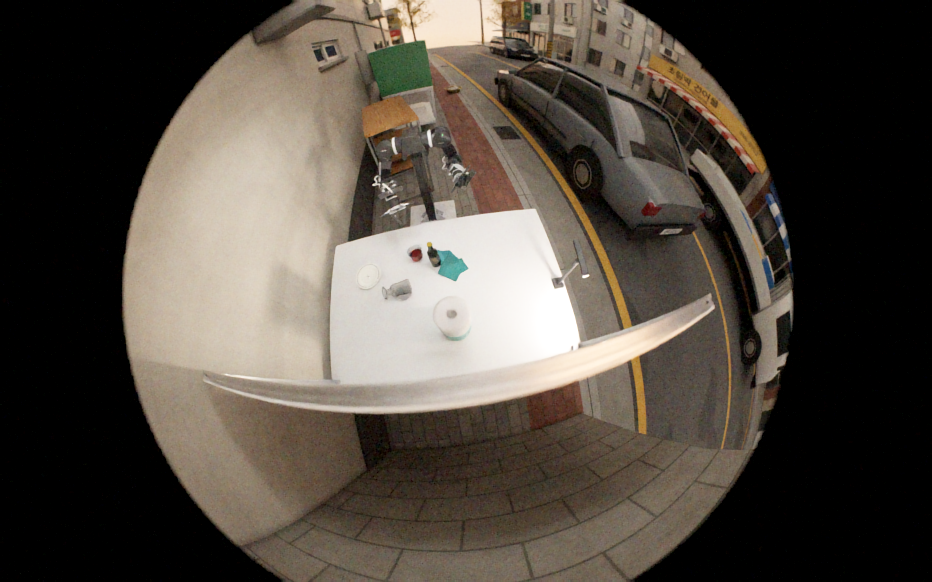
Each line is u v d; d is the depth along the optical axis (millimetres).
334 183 1399
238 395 396
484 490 715
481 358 962
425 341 1007
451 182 2336
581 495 453
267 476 329
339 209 1488
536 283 1063
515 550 267
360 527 395
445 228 1214
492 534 378
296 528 234
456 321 763
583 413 1422
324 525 335
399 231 1235
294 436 597
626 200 1467
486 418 1501
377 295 1105
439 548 320
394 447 1448
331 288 1145
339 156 1464
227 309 443
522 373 226
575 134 1728
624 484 380
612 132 1257
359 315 1075
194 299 281
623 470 470
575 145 1824
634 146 1231
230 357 414
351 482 796
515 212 1223
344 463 839
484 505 584
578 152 1826
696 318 212
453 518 511
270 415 518
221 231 410
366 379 960
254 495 203
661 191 1140
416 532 414
